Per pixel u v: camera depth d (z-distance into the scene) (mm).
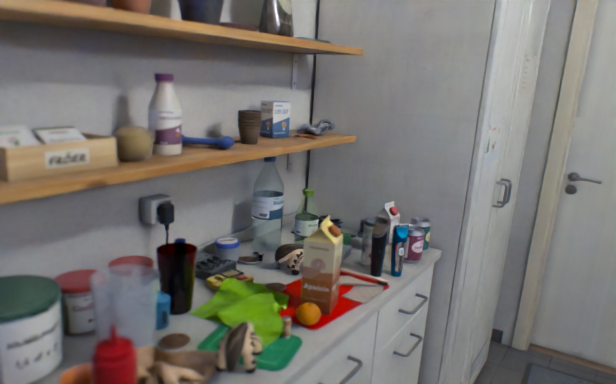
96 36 1028
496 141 1649
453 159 1525
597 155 2315
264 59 1499
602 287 2408
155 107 1041
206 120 1342
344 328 1057
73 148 849
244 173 1523
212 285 1209
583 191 2374
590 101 2290
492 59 1414
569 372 2403
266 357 930
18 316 780
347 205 1753
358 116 1666
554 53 2260
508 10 1447
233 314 1059
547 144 2346
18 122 930
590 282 2432
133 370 661
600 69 2246
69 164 848
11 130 851
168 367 788
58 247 1047
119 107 1107
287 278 1301
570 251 2454
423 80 1528
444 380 1688
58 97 985
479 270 1833
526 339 2569
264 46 1326
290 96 1650
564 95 2260
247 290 1170
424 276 1533
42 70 949
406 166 1609
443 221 1578
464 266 1609
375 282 1300
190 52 1249
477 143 1479
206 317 1072
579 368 2441
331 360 1064
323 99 1725
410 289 1438
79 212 1073
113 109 1095
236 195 1511
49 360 843
